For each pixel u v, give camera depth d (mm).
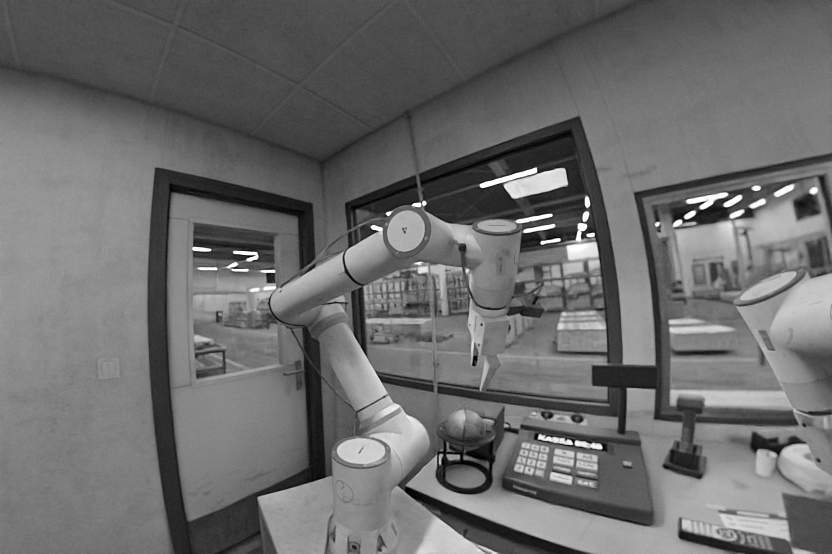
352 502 412
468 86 1117
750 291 160
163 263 1158
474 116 1106
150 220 1137
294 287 575
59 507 736
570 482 468
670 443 510
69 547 715
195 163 1314
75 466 811
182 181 1250
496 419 739
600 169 745
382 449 467
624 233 695
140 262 1102
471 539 508
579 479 464
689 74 487
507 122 995
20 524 630
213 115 1335
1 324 728
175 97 1160
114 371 967
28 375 767
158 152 1189
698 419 489
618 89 667
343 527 417
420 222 367
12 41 646
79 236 944
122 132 1078
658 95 572
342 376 635
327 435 1688
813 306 87
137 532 897
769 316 129
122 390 986
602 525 362
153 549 918
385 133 1508
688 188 545
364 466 416
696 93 483
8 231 768
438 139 1252
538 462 562
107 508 848
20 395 737
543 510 457
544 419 781
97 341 951
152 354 1080
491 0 704
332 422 1730
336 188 1821
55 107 884
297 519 512
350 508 412
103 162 1020
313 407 1633
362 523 402
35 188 838
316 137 1625
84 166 967
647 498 344
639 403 626
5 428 681
